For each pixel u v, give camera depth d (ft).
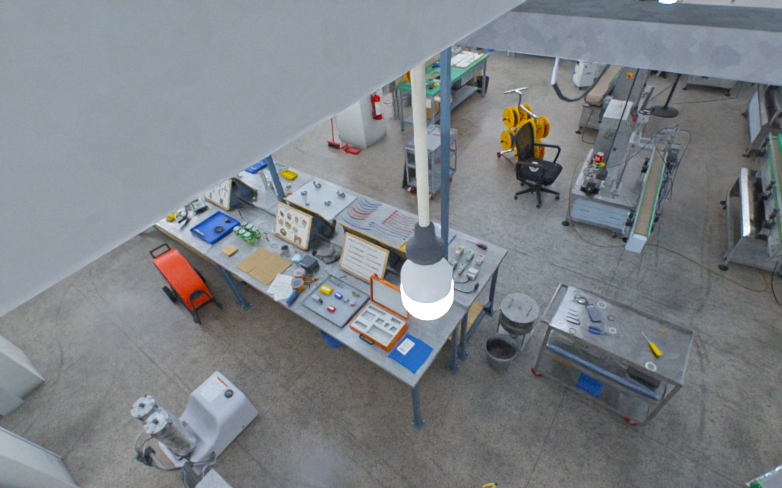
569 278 13.643
